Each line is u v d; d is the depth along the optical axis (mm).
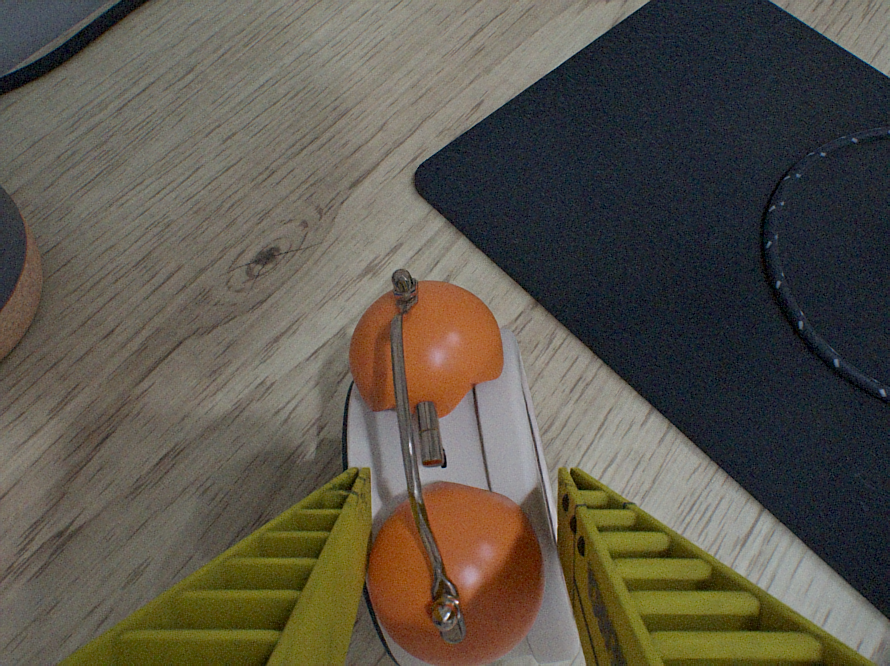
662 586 106
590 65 328
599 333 268
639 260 283
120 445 249
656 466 252
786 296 272
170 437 251
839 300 277
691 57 332
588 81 323
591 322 270
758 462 248
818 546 236
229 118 314
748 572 237
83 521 238
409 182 302
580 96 319
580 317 271
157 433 252
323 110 318
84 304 273
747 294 277
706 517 244
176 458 248
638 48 333
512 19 346
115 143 307
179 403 257
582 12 349
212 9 343
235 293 277
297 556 118
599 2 353
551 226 289
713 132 312
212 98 319
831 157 308
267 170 303
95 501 241
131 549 235
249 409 256
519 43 339
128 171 300
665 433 257
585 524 121
